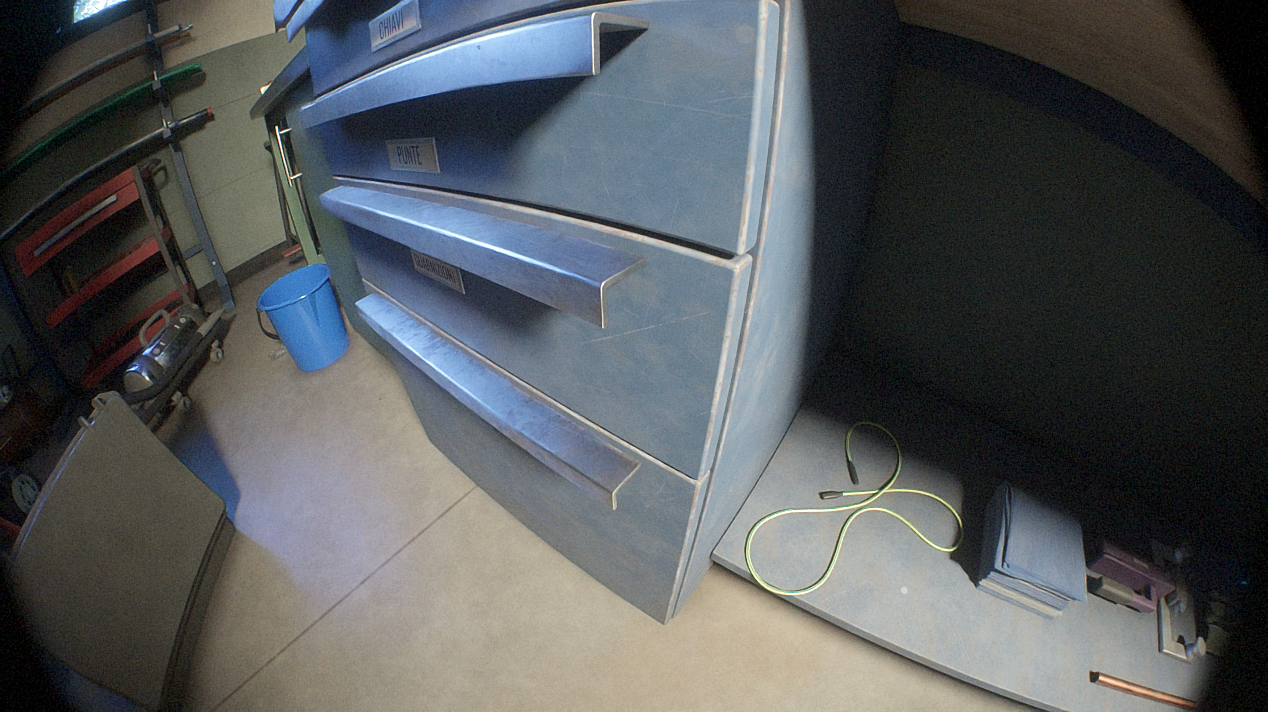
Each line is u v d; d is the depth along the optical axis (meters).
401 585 0.623
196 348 0.981
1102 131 0.274
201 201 1.332
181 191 1.206
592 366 0.273
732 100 0.131
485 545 0.705
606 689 0.512
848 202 0.365
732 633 0.580
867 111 0.315
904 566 0.447
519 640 0.570
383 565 0.649
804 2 0.119
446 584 0.637
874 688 0.471
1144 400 0.405
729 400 0.242
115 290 1.023
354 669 0.483
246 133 1.394
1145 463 0.426
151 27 0.594
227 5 0.896
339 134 0.349
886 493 0.543
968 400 0.711
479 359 0.383
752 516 0.531
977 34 0.311
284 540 0.651
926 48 0.400
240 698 0.369
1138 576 0.282
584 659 0.551
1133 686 0.170
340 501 0.749
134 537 0.334
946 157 0.527
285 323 0.958
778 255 0.206
